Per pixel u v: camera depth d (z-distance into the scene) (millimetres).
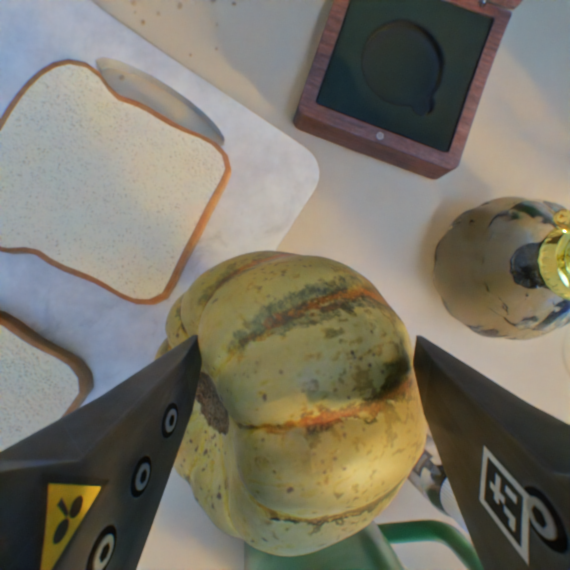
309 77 243
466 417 92
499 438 80
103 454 78
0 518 58
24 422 221
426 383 112
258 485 106
